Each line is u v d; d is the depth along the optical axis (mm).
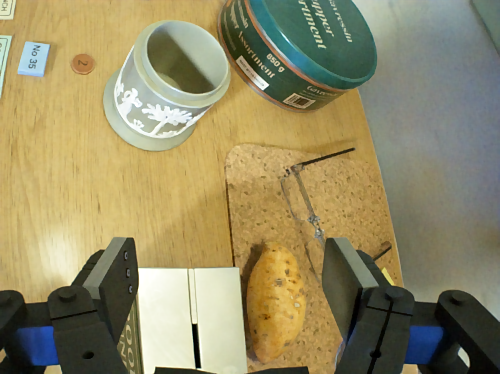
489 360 59
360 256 121
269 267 317
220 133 382
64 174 280
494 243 395
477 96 416
